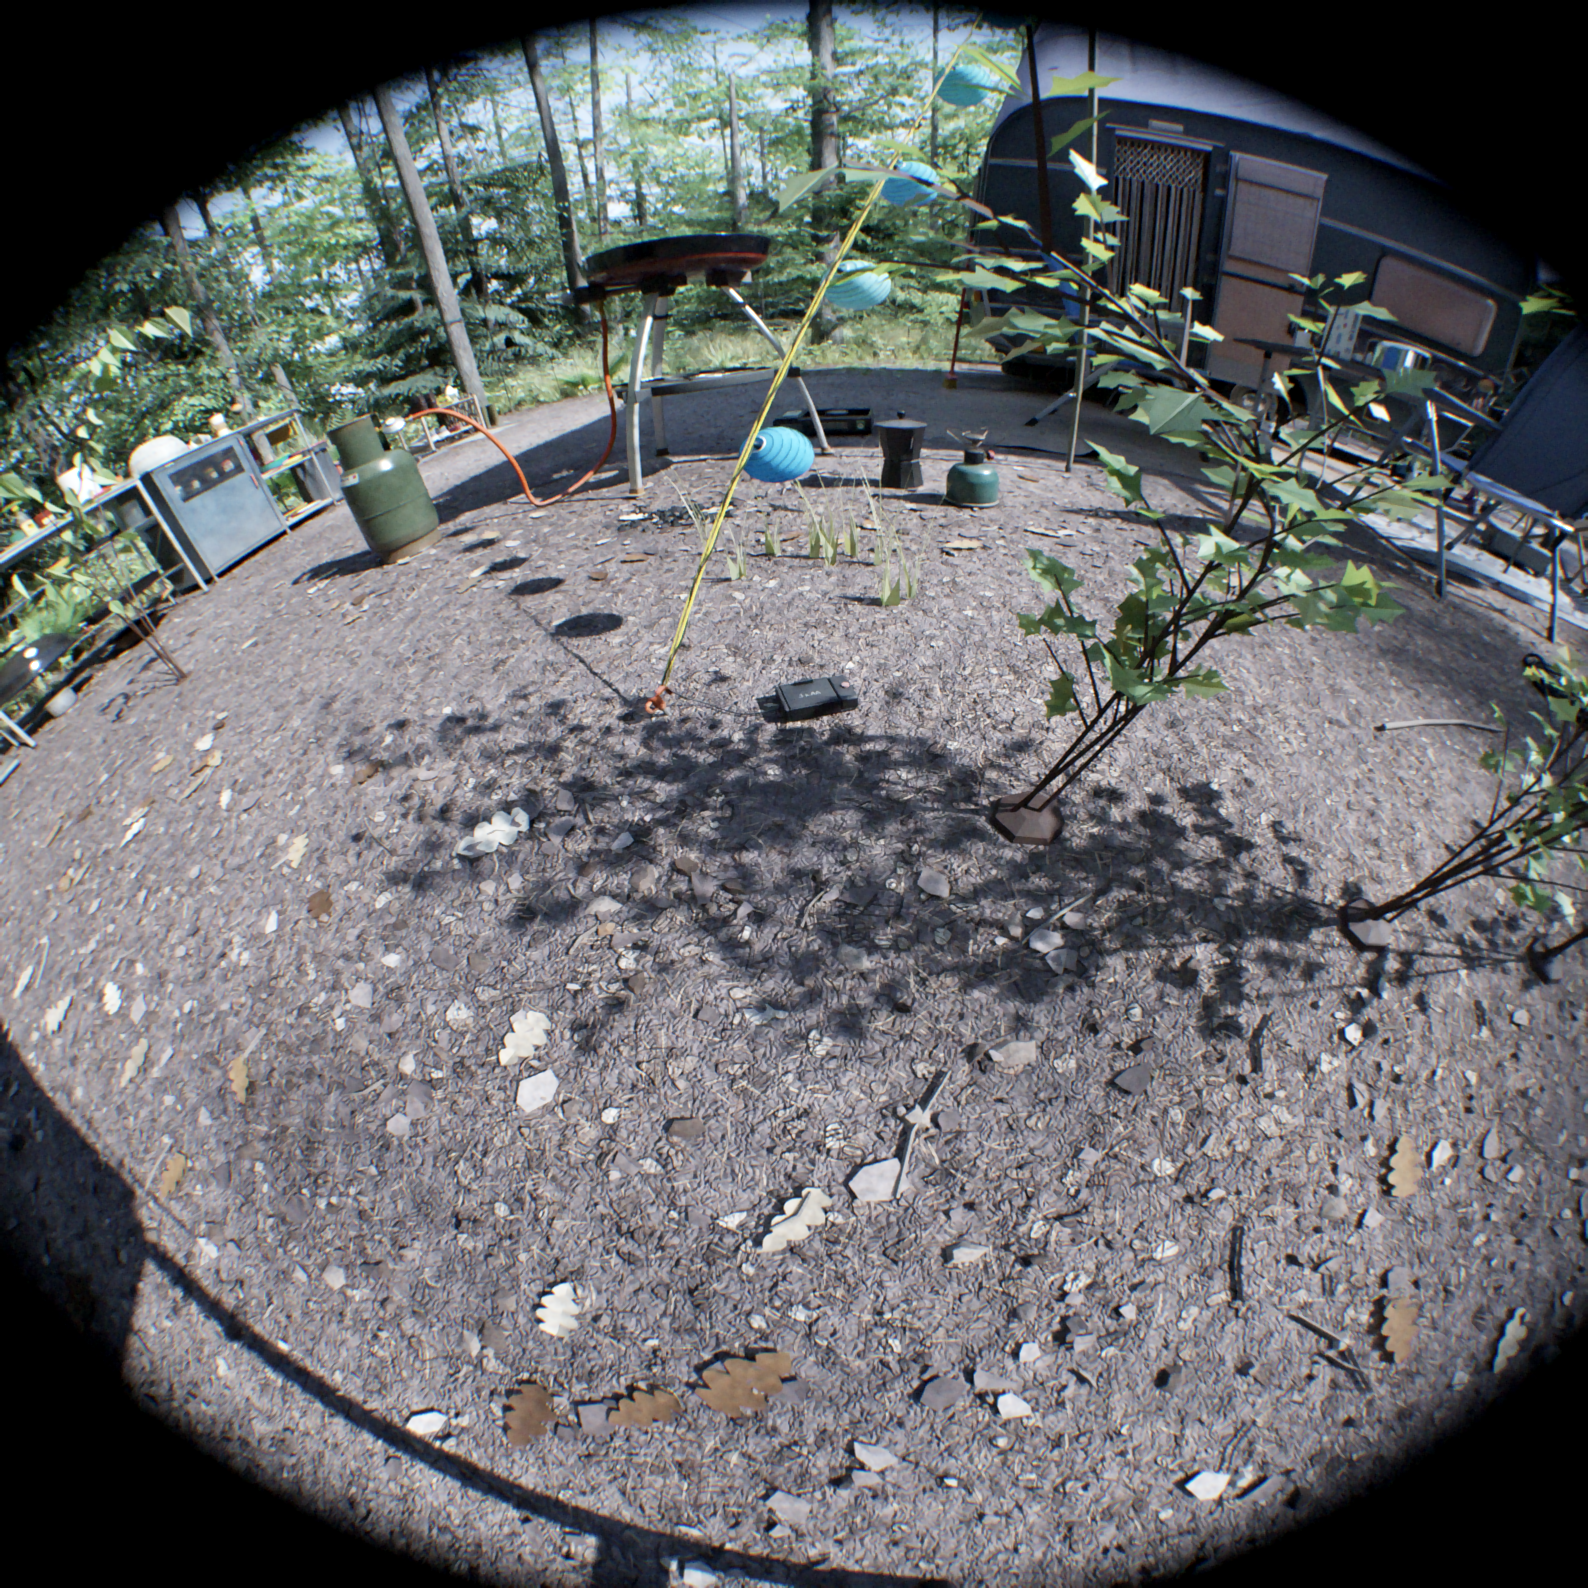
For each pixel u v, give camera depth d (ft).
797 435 1.868
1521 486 2.374
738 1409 0.753
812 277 14.807
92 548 4.024
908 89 15.942
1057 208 5.195
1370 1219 0.867
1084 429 6.540
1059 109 3.221
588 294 3.134
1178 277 5.971
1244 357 6.845
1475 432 13.340
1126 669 1.212
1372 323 5.061
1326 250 4.134
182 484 5.164
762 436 1.850
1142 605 1.335
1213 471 0.942
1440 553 3.209
